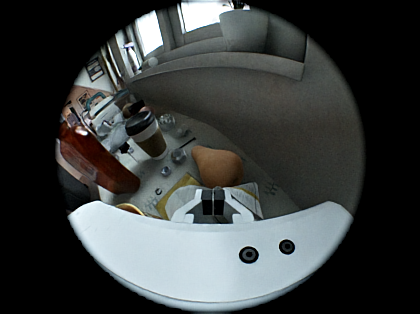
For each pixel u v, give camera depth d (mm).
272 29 99
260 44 112
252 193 126
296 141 193
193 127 293
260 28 83
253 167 199
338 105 82
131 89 693
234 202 75
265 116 212
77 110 2293
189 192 135
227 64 151
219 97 259
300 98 132
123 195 188
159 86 396
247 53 115
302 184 250
